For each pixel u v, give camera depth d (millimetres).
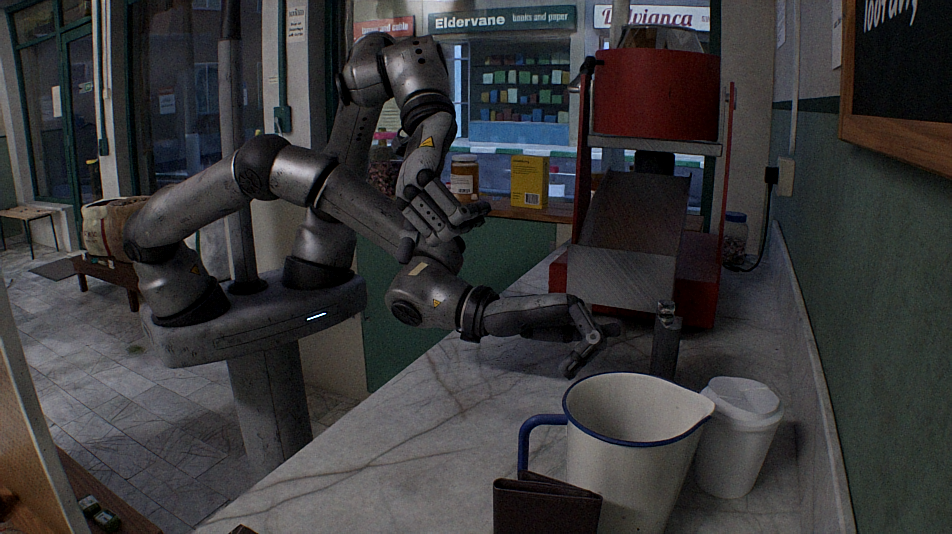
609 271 830
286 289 1142
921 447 261
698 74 888
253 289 1119
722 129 961
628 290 826
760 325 949
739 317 987
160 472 1678
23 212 4317
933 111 269
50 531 1181
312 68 2665
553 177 8355
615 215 960
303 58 2632
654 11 11671
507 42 14846
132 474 1641
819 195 757
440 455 608
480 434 649
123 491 1547
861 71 453
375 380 2138
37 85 4709
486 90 15673
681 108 902
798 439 582
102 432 1853
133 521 1276
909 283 330
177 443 1859
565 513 392
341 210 734
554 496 390
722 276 1221
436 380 775
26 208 4539
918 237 319
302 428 1199
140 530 1248
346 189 711
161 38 11715
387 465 587
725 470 507
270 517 491
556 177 8359
